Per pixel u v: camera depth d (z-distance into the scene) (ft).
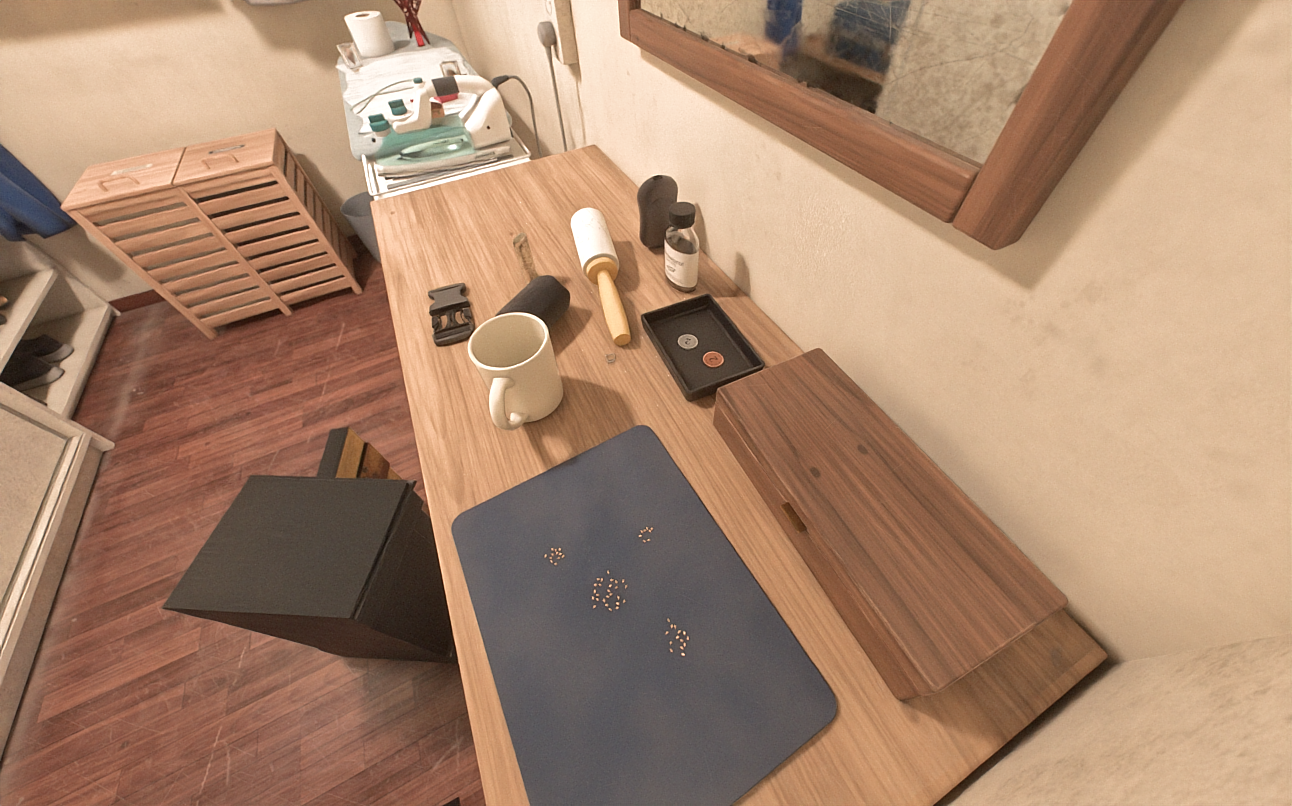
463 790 3.192
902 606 1.015
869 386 1.541
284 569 2.487
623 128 2.578
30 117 5.126
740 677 1.097
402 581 2.829
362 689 3.601
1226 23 0.625
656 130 2.231
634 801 0.964
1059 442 1.040
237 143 5.615
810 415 1.352
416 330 1.954
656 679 1.101
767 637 1.149
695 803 0.958
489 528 1.361
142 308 6.798
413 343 1.904
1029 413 1.078
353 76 4.399
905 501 1.171
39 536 4.190
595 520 1.363
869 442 1.285
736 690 1.081
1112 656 1.118
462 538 1.344
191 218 5.315
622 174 2.775
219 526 2.662
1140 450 0.903
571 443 1.559
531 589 1.245
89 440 4.948
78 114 5.270
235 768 3.320
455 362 1.824
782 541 1.317
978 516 1.138
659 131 2.207
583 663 1.129
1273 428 0.728
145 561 4.331
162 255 5.430
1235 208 0.679
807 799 0.967
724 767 0.993
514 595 1.237
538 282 1.847
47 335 5.752
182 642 3.869
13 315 5.410
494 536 1.344
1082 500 1.042
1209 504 0.837
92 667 3.775
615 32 2.235
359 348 6.067
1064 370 0.974
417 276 2.199
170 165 5.285
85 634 3.940
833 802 0.963
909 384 1.379
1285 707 0.648
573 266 2.201
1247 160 0.653
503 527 1.361
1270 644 0.806
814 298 1.629
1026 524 1.196
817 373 1.454
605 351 1.830
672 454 1.515
